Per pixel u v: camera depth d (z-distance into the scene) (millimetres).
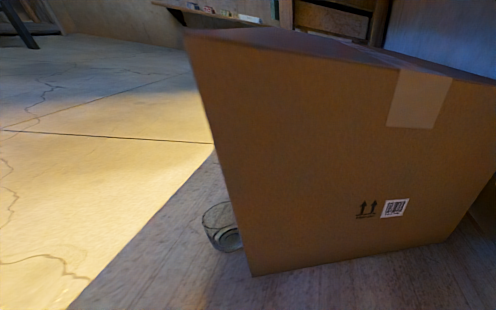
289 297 220
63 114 811
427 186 220
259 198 164
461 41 503
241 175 146
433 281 266
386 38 1129
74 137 708
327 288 235
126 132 787
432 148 187
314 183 171
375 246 267
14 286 353
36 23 1655
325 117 138
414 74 138
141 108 969
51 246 415
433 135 177
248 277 230
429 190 226
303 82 121
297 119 133
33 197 496
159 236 250
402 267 275
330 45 212
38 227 441
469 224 372
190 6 1920
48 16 1743
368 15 1278
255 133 131
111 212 500
